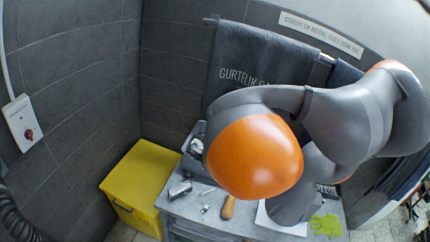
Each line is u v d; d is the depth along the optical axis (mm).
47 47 403
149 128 1361
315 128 240
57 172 595
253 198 186
